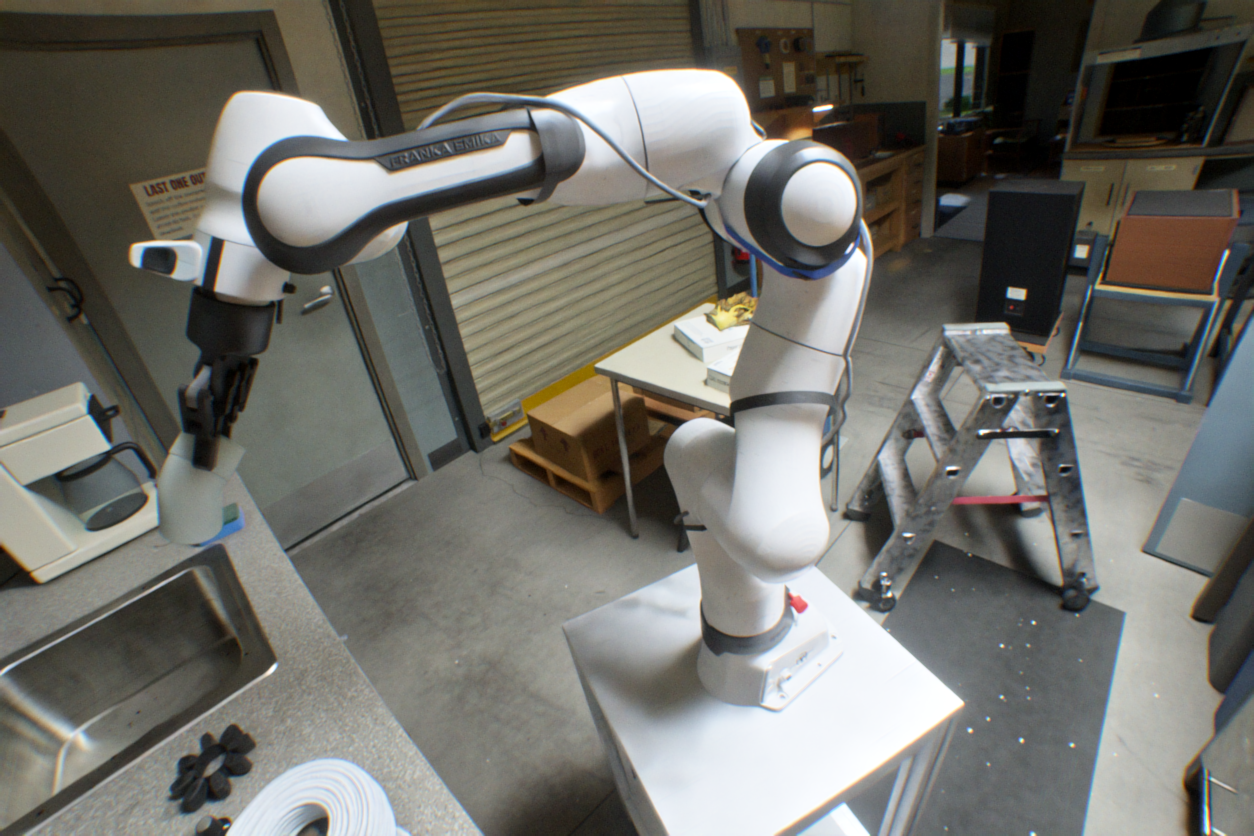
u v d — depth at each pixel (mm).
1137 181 3251
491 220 2672
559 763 1456
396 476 2759
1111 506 1881
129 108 1667
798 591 928
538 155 412
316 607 850
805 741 701
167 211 1814
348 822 505
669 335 1981
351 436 2544
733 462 597
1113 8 3416
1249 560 1312
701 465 652
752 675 735
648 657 865
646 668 847
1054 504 1440
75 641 865
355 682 716
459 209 2540
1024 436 1360
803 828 643
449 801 563
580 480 2393
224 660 984
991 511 1986
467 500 2591
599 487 2331
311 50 1955
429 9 2166
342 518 2594
